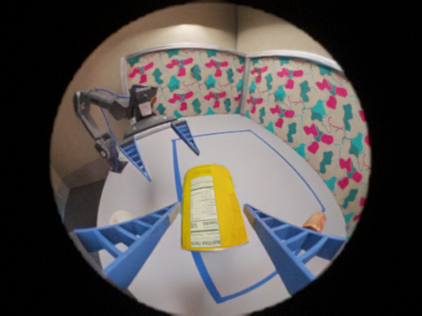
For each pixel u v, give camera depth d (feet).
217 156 1.349
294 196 0.841
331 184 0.734
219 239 0.193
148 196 0.840
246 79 2.164
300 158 1.408
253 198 0.879
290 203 0.783
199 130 1.955
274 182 1.019
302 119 1.215
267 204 0.816
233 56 1.605
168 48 1.009
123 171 1.047
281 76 1.186
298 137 1.433
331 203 0.570
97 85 0.872
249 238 0.586
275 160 1.330
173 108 2.304
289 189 0.924
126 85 1.247
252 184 1.009
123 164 1.082
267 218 0.183
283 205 0.781
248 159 1.324
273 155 1.424
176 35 1.009
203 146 1.520
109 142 0.799
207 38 1.372
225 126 2.166
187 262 0.430
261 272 0.309
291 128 1.545
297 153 1.531
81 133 1.346
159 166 1.167
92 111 1.335
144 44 0.844
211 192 0.307
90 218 1.393
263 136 1.922
